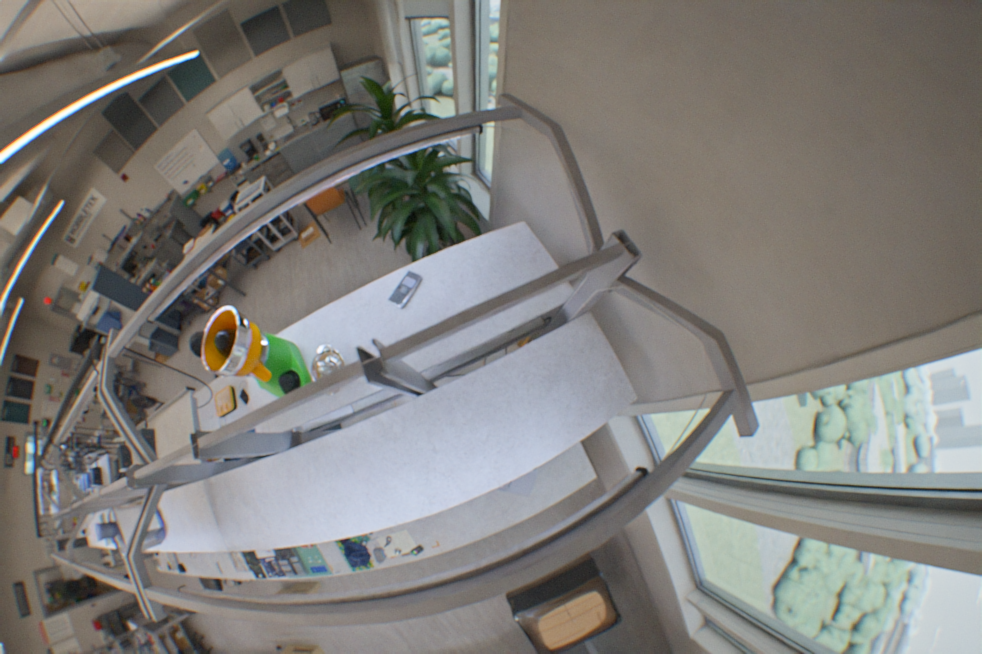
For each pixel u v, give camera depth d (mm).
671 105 354
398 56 1974
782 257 272
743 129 227
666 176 507
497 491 1310
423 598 212
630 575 1512
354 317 839
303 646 1017
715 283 502
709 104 263
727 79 185
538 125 507
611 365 754
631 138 539
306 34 1547
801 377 262
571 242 1144
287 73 1820
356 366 401
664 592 1042
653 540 1176
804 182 156
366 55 2332
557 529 274
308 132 2732
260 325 2579
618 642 1099
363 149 461
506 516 1249
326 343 808
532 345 783
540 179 1107
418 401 730
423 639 1301
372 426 702
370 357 470
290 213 2835
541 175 1081
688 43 195
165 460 296
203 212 2869
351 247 2914
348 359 789
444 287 871
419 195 1430
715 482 747
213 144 2077
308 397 384
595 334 791
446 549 1169
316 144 3023
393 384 551
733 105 214
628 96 446
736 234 379
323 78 2206
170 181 1899
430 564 1713
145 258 2177
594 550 1698
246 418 361
